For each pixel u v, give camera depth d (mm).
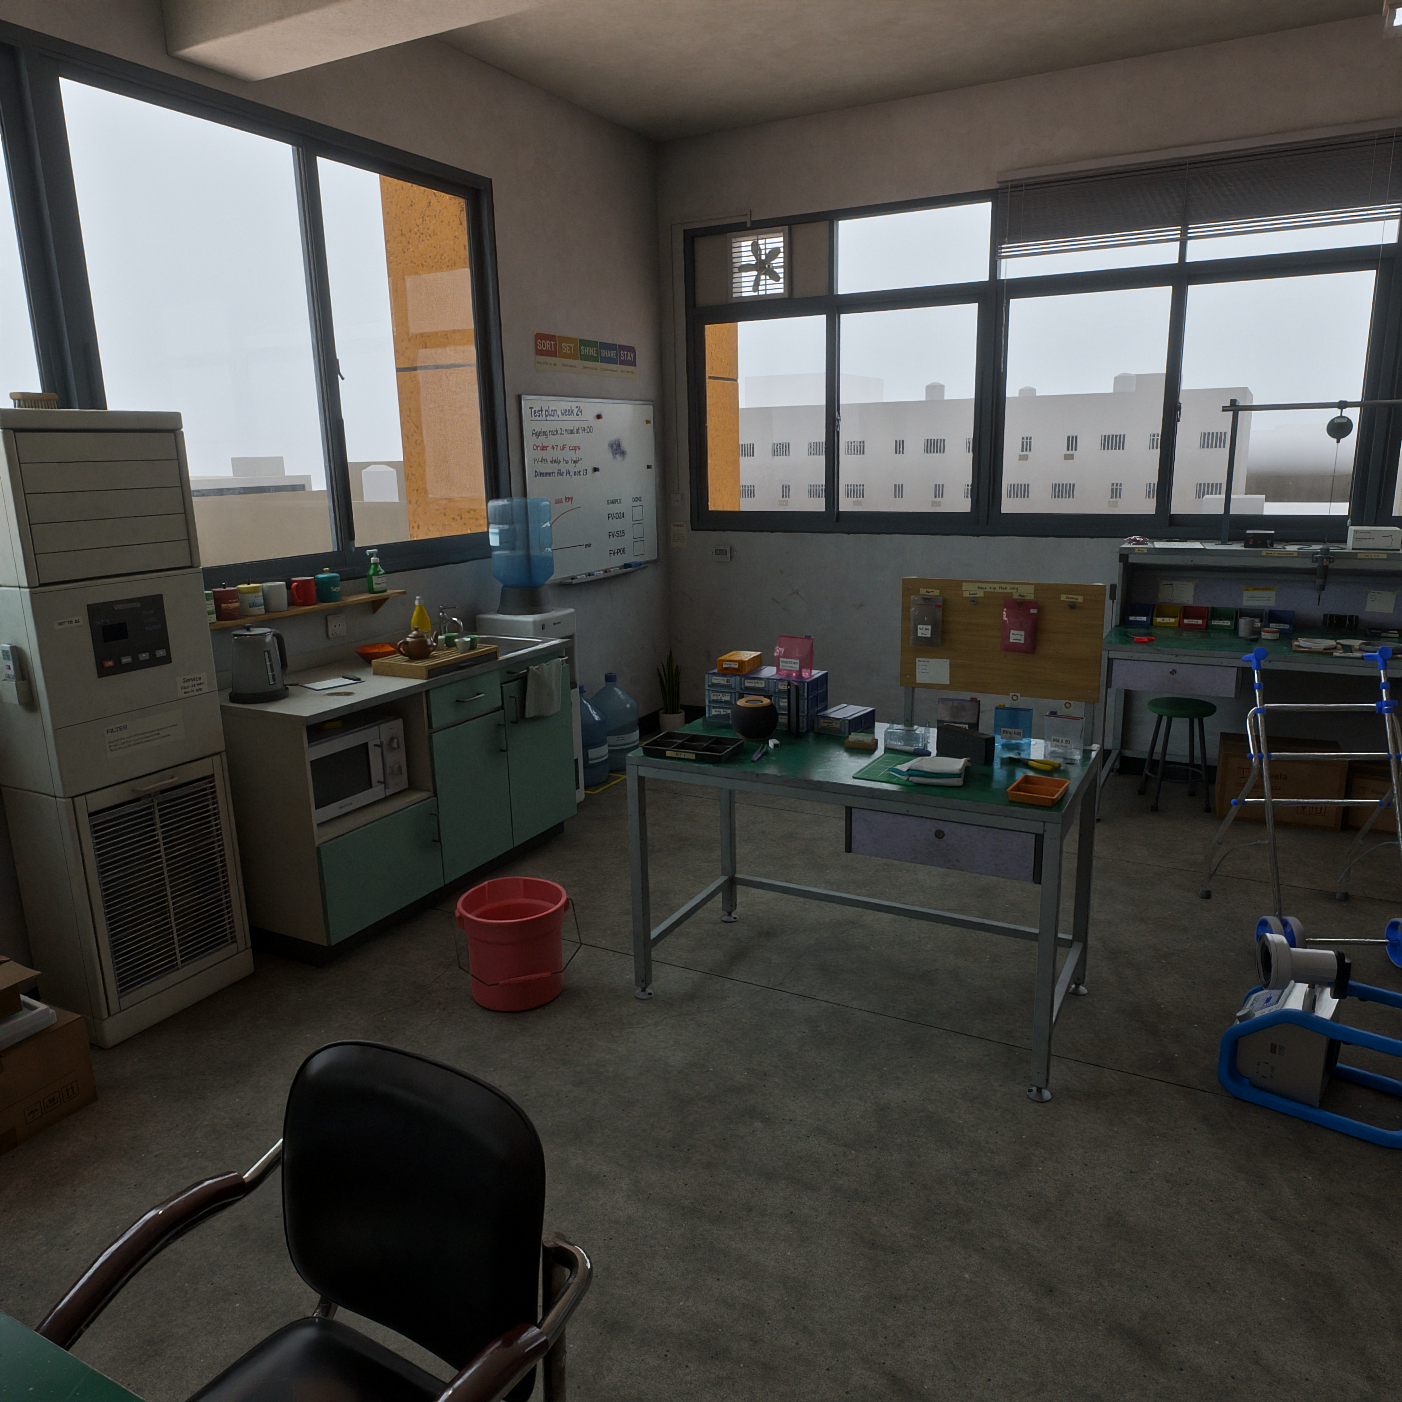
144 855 3017
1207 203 4468
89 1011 2949
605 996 3180
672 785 5154
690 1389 1846
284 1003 3182
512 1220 1245
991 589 2998
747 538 5869
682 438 5926
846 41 4277
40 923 2972
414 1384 1373
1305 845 4221
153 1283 2112
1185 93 4469
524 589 4542
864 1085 2709
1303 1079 2540
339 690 3492
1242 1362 1875
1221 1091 2651
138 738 2949
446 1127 1328
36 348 2988
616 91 4811
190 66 3260
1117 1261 2111
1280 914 3274
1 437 2570
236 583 3574
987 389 5103
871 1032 2952
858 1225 2225
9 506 2615
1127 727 5131
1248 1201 2268
